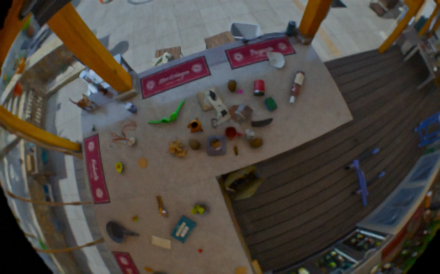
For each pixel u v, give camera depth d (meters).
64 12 0.513
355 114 2.247
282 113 1.314
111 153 1.223
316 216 1.793
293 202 1.884
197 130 1.181
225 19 2.910
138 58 2.675
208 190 1.134
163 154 1.225
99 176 1.146
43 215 1.234
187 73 1.450
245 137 1.259
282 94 1.369
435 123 2.053
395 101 2.298
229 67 1.464
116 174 1.164
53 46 2.096
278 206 1.877
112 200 1.085
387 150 2.012
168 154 1.225
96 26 3.137
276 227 1.779
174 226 1.036
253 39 1.568
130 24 3.015
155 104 1.364
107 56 1.021
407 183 1.572
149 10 3.132
